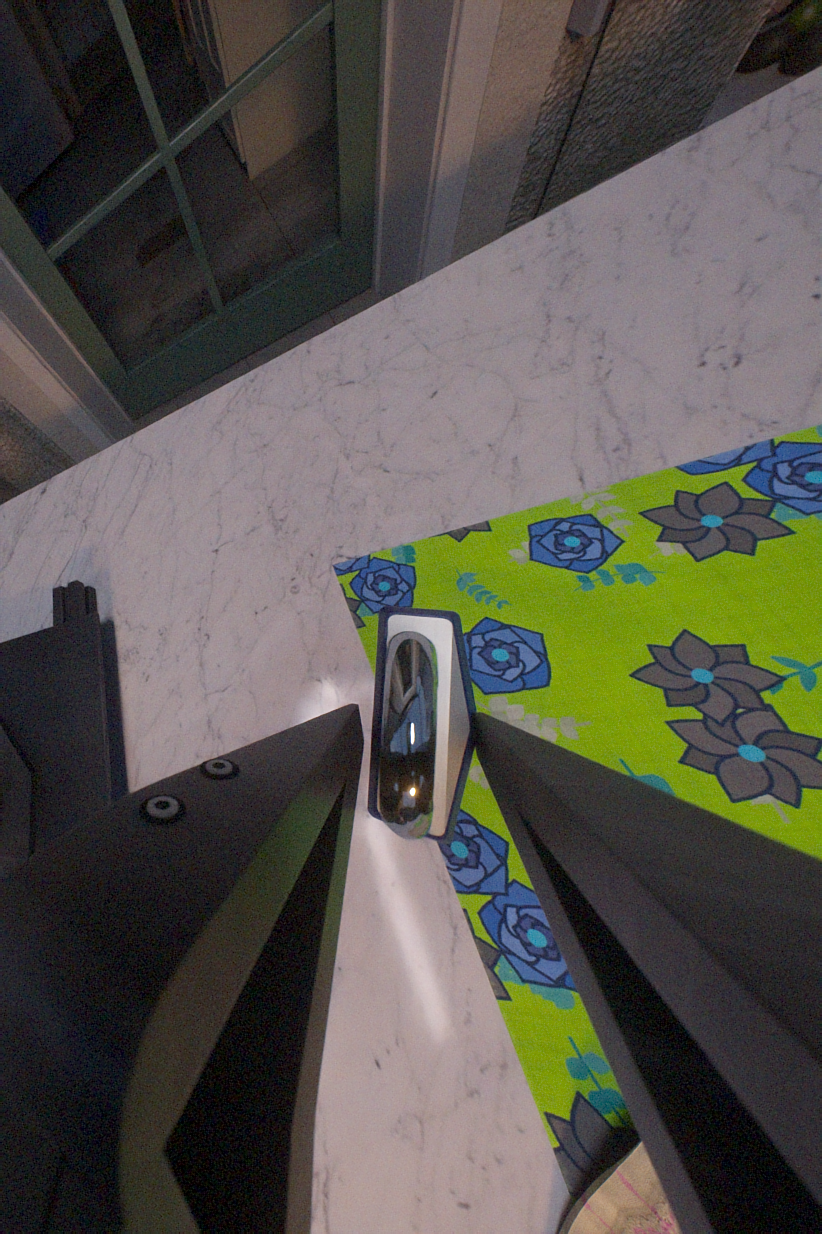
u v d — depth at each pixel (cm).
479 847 23.6
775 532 21.7
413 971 23.4
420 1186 20.7
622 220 30.8
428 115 72.7
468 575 28.3
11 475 143.5
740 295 25.8
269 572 36.2
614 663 23.2
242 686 34.1
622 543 24.7
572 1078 19.4
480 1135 20.3
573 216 32.8
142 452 50.4
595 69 67.5
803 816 18.5
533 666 25.0
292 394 41.4
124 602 43.8
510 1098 20.2
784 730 19.5
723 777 20.0
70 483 56.0
